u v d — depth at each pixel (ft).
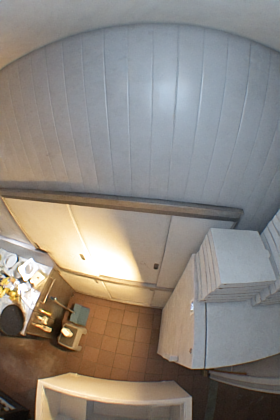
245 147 1.492
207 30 0.736
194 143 1.614
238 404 2.202
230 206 2.099
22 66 1.072
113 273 4.325
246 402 2.143
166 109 1.414
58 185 2.354
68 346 4.263
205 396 2.955
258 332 1.497
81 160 1.986
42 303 4.132
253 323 1.629
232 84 1.074
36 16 0.357
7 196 2.657
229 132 1.431
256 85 0.993
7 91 1.289
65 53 1.031
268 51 0.670
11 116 1.565
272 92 0.972
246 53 0.790
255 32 0.496
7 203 2.903
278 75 0.811
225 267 1.646
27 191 2.480
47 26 0.554
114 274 4.364
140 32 0.868
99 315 5.974
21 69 1.099
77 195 2.335
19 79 1.197
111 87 1.317
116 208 2.367
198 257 2.507
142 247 3.160
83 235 3.234
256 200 1.929
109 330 5.477
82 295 6.655
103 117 1.560
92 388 2.582
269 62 0.755
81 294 6.690
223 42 0.786
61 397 2.326
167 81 1.208
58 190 2.424
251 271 1.561
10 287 3.875
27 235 3.675
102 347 4.872
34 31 0.552
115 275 4.404
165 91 1.284
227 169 1.735
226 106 1.251
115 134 1.688
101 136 1.724
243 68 0.918
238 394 2.621
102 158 1.927
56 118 1.598
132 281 4.472
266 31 0.403
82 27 0.751
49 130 1.716
